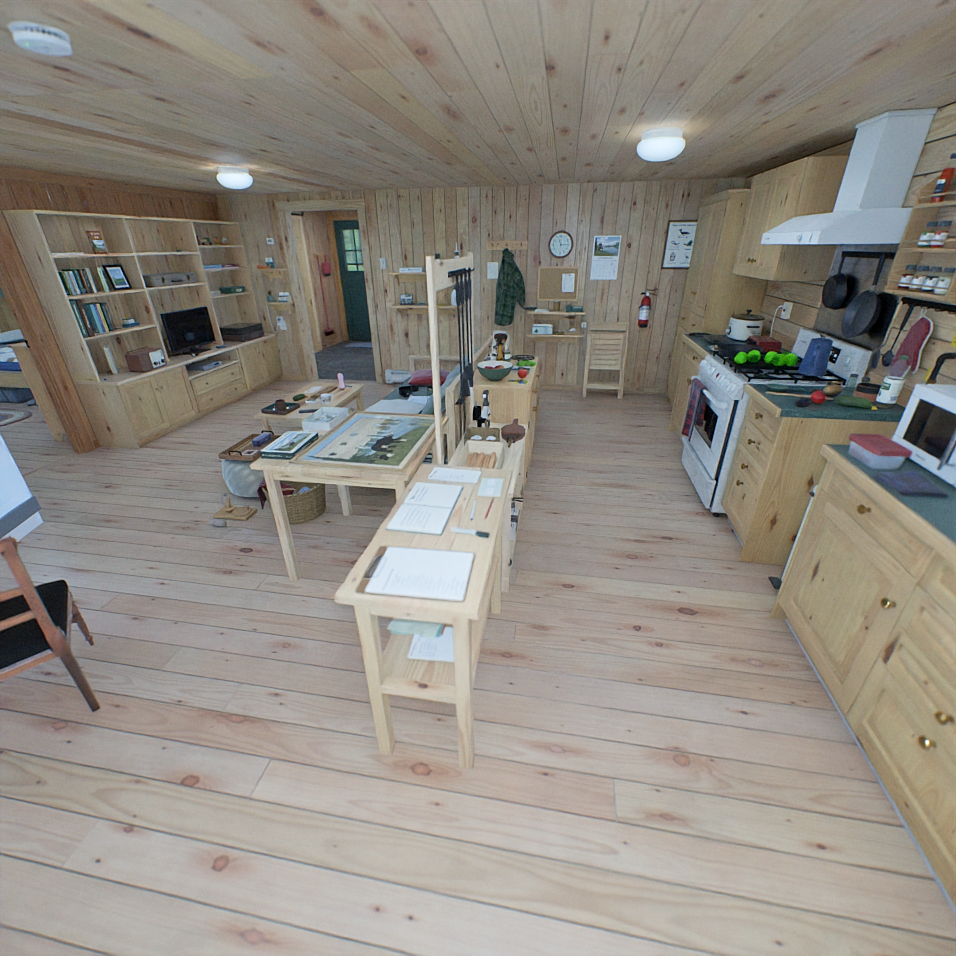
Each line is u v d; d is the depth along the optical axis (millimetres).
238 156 3122
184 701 1853
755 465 2513
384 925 1236
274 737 1713
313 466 2139
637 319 5207
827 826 1433
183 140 2638
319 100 1945
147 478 3653
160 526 3021
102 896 1298
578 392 5632
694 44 1438
